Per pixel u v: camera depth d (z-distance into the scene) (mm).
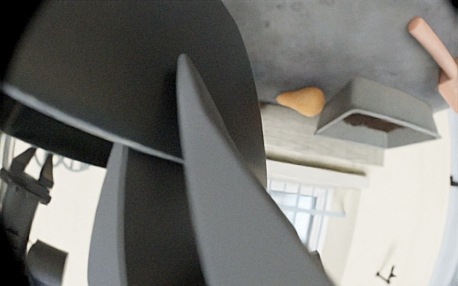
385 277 470
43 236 504
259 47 255
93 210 526
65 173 547
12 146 580
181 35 56
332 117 327
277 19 191
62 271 109
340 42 202
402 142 342
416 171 524
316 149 459
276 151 545
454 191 504
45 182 119
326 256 636
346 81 289
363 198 518
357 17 151
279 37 224
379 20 141
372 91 250
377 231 500
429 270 454
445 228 481
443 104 225
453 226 478
